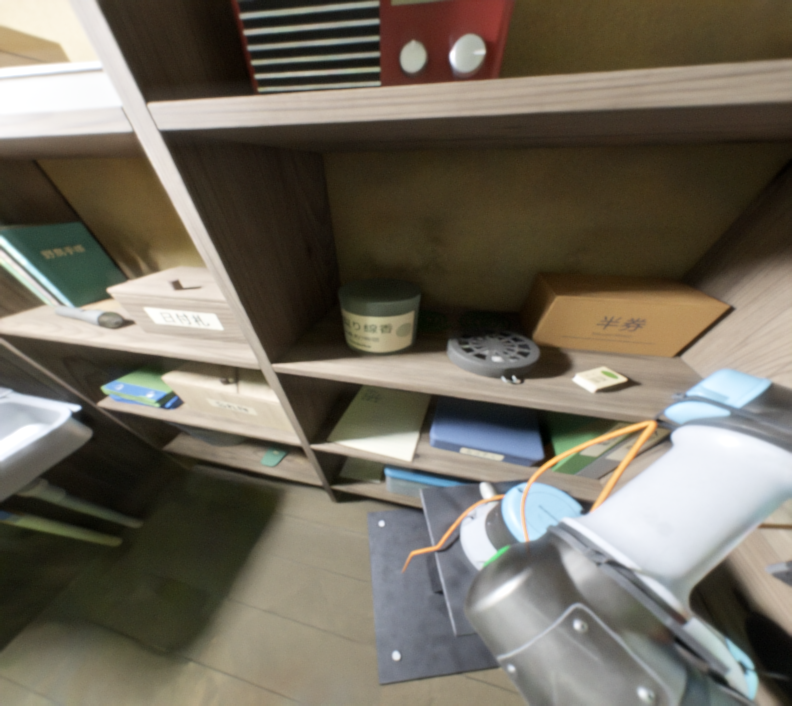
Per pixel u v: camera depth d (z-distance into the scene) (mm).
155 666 723
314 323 575
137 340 524
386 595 834
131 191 618
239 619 799
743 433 167
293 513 1048
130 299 478
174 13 224
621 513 162
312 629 780
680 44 323
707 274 448
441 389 404
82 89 254
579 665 117
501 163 440
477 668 710
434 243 557
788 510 351
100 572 896
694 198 421
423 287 637
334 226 576
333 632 775
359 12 214
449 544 446
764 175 387
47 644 759
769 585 348
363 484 927
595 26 327
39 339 671
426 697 678
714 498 152
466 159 446
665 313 411
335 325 572
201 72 253
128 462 974
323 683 698
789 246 344
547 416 698
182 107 214
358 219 554
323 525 1012
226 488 1134
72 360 740
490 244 535
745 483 153
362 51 229
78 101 263
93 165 592
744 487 152
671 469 172
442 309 636
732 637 374
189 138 255
